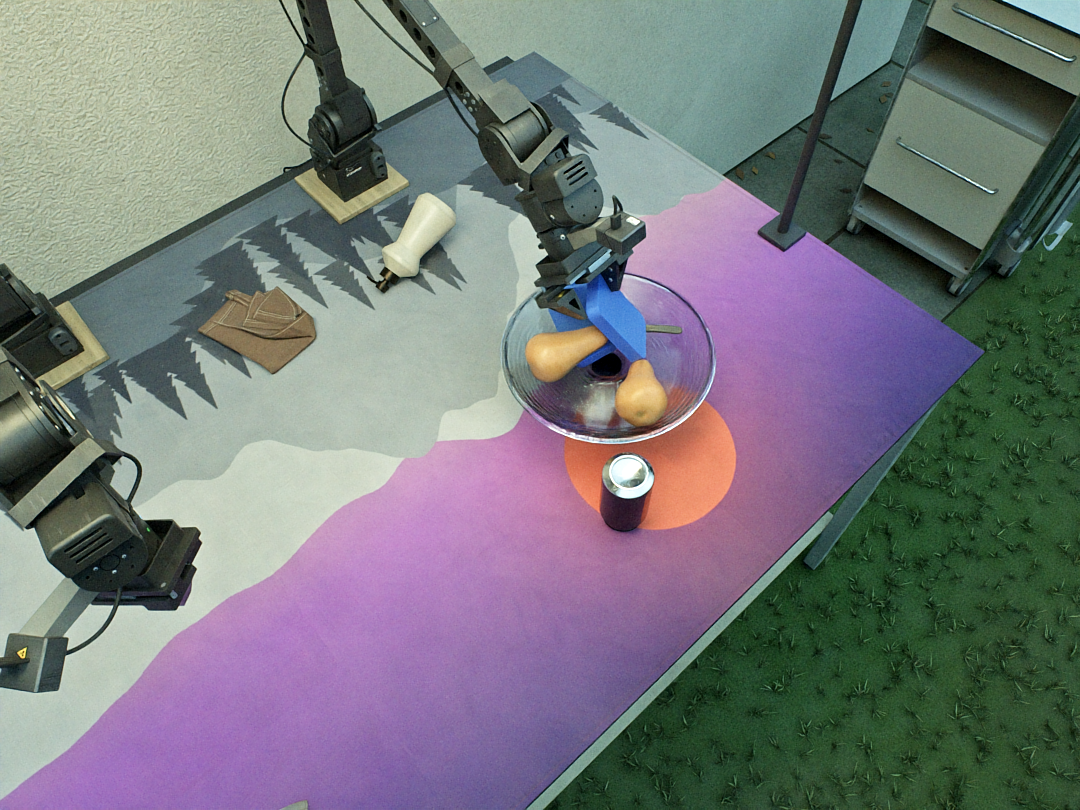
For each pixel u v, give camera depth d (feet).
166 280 4.295
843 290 4.234
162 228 4.565
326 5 3.677
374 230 4.493
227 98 4.330
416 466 3.658
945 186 7.262
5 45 3.437
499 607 3.292
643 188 4.674
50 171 3.920
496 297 4.215
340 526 3.494
